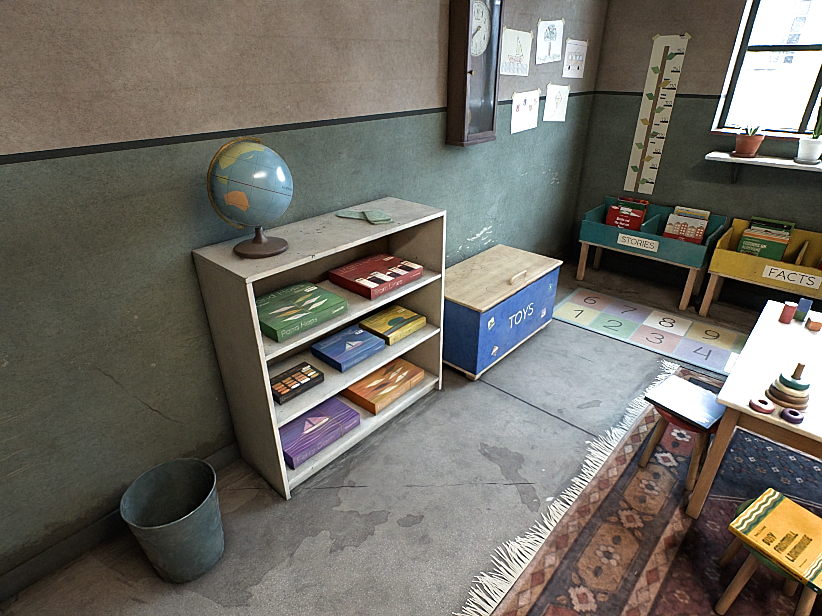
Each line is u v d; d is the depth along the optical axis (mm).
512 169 2866
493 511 1729
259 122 1585
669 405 1750
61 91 1178
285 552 1589
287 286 1826
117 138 1298
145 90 1311
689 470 1784
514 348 2621
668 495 1786
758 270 2720
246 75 1504
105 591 1474
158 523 1578
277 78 1584
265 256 1480
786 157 2769
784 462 1929
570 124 3240
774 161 2672
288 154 1704
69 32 1154
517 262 2697
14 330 1260
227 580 1504
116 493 1620
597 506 1743
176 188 1454
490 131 2382
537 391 2353
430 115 2187
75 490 1513
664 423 1800
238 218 1403
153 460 1686
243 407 1739
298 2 1556
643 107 3177
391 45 1894
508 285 2423
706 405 1750
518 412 2214
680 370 2501
